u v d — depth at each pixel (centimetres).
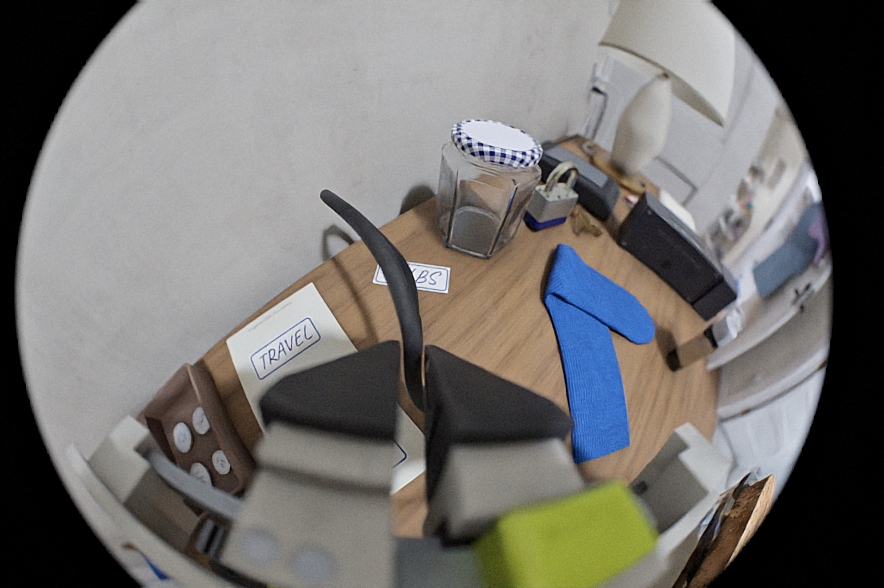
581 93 38.6
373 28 10.0
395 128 18.6
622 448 12.4
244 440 12.0
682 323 18.4
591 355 16.2
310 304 17.7
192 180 9.5
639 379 15.3
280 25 6.4
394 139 19.5
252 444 12.0
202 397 10.9
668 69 10.6
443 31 12.9
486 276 20.1
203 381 12.3
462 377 6.2
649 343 17.1
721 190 28.8
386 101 15.9
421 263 20.5
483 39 15.5
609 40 15.5
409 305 8.3
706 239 175.2
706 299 17.2
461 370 6.8
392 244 20.0
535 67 23.1
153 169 6.8
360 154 18.2
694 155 31.2
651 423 13.1
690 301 19.4
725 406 64.5
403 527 10.2
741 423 46.6
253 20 5.1
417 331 8.4
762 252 101.1
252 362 14.8
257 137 11.2
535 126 35.6
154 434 8.9
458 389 5.3
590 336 17.1
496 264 20.9
